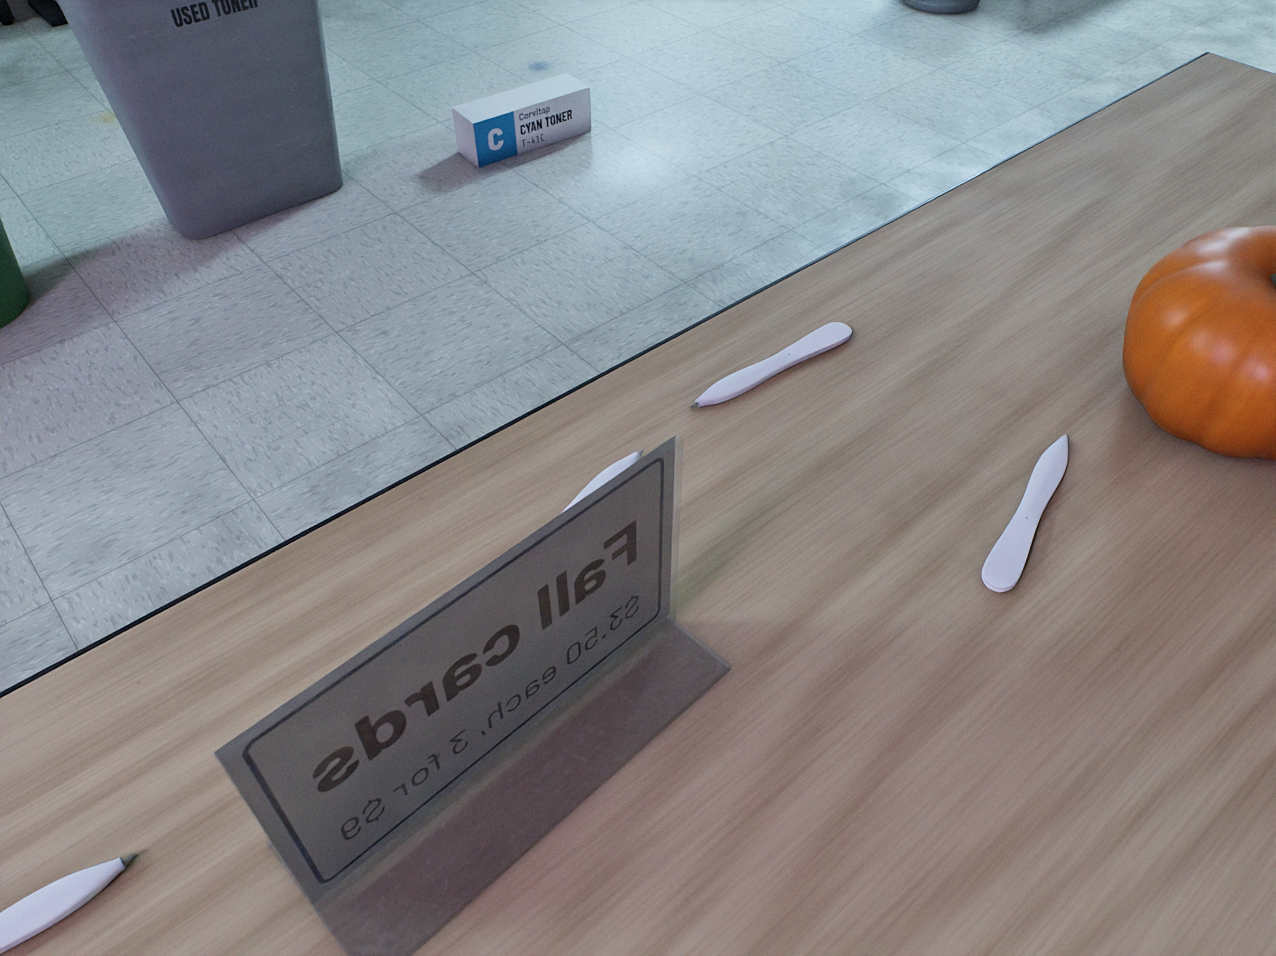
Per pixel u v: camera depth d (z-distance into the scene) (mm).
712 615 432
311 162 2092
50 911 336
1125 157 728
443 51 2718
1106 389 541
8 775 377
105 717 395
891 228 657
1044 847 358
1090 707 399
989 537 464
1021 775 378
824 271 621
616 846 358
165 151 1873
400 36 2792
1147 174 710
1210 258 485
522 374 1731
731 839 360
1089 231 655
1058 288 609
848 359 559
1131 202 682
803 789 374
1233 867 353
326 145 2091
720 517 473
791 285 610
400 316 1851
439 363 1752
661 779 377
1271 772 379
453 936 336
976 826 364
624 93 2533
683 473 494
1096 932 337
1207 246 493
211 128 1904
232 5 1790
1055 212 673
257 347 1783
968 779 377
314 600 437
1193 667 413
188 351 1774
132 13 1690
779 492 484
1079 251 638
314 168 2105
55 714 396
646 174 2235
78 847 357
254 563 452
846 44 2760
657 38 2787
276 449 1594
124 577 1407
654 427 518
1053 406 530
